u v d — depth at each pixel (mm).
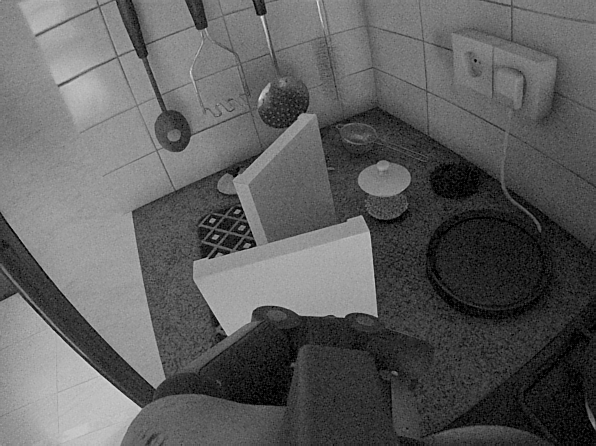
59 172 656
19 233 673
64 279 777
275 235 431
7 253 666
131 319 920
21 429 1313
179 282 581
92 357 912
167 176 757
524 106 427
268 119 716
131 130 675
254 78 725
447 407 355
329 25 724
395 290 490
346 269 320
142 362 1018
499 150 568
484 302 425
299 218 469
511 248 473
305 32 713
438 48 592
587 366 271
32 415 1361
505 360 375
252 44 685
